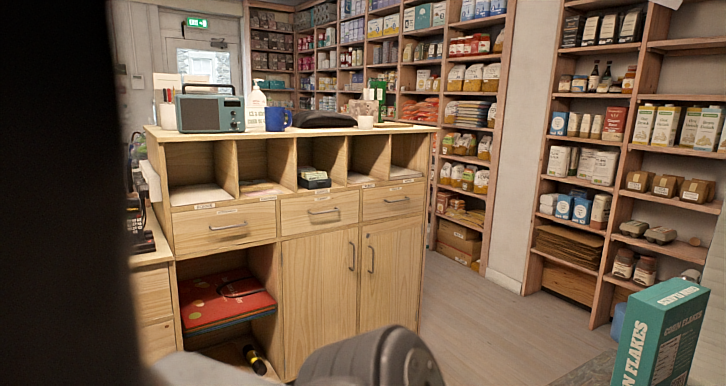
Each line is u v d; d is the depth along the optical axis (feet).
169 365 0.670
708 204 6.246
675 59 6.833
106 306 0.179
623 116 6.975
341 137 5.585
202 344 6.441
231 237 4.878
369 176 6.429
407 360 0.821
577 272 8.595
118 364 0.188
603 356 3.379
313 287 5.727
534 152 8.480
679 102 6.794
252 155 5.901
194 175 5.503
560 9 7.642
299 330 5.754
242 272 6.328
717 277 4.879
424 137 6.415
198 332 4.922
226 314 5.133
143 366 0.207
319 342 6.009
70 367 0.168
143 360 0.207
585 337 7.602
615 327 7.483
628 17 6.739
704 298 2.645
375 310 6.521
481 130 9.577
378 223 6.151
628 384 2.608
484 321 8.050
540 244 8.580
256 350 6.448
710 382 3.887
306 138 6.333
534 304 8.774
